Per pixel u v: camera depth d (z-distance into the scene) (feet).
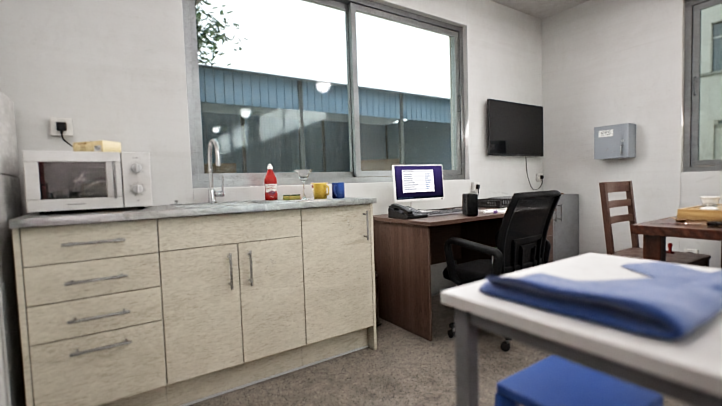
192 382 5.707
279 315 6.221
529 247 7.230
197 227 5.487
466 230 10.700
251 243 5.932
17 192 5.458
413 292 7.996
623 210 11.497
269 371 6.376
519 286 2.522
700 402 1.677
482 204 10.759
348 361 6.907
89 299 4.801
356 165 9.407
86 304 4.785
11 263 4.893
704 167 9.998
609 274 3.171
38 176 4.913
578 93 12.395
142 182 5.562
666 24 10.366
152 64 6.728
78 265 4.729
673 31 10.248
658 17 10.505
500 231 6.825
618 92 11.428
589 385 3.206
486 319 2.631
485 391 5.781
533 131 12.791
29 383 4.499
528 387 3.206
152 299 5.192
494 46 11.913
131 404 5.273
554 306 2.291
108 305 4.914
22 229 4.427
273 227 6.124
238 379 6.090
